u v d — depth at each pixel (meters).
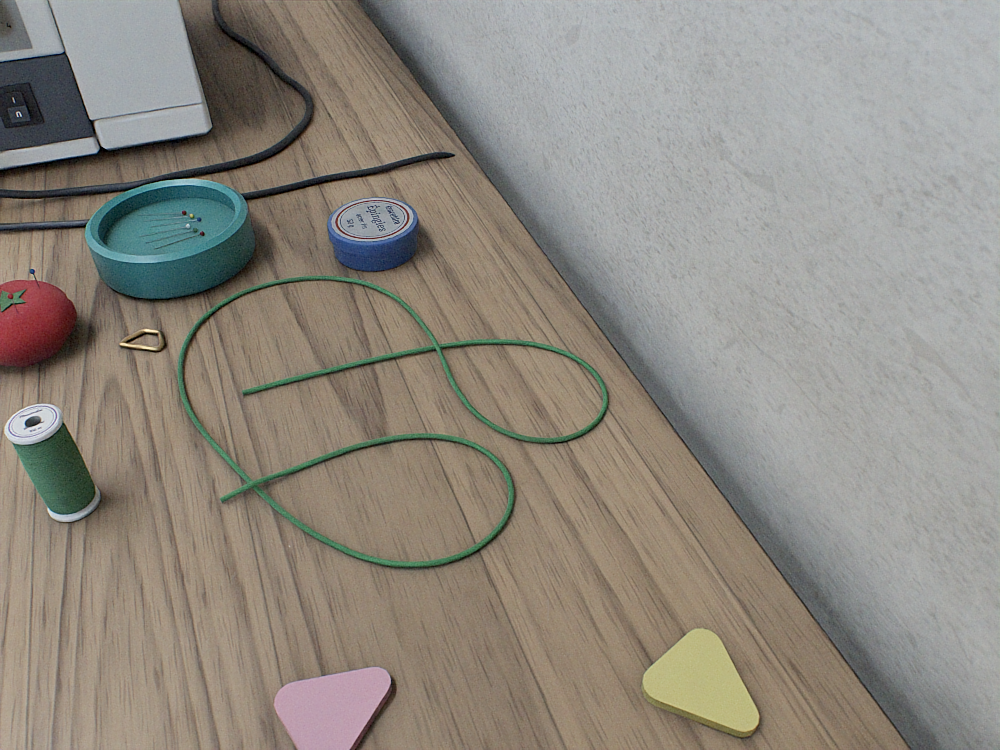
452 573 0.406
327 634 0.383
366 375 0.511
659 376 0.530
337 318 0.551
